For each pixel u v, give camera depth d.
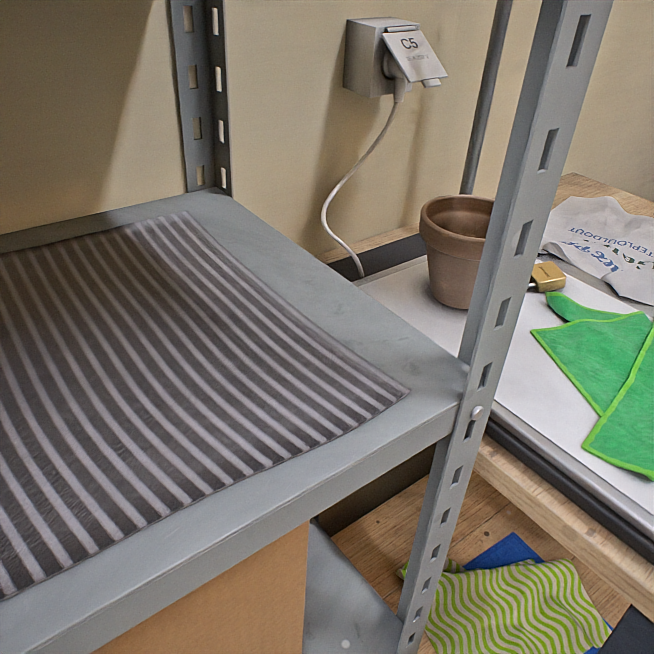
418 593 0.525
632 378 0.553
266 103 0.635
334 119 0.703
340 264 0.737
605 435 0.497
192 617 0.393
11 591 0.259
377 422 0.362
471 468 0.450
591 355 0.588
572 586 1.025
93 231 0.542
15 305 0.434
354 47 0.648
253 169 0.667
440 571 0.533
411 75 0.609
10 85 0.480
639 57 1.059
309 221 0.761
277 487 0.318
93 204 0.573
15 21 0.460
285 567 0.439
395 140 0.784
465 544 1.095
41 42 0.478
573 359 0.582
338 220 0.793
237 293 0.463
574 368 0.571
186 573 0.287
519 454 0.505
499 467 0.510
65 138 0.527
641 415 0.519
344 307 0.463
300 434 0.345
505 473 0.506
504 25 0.671
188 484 0.311
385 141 0.773
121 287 0.461
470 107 0.844
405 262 0.729
